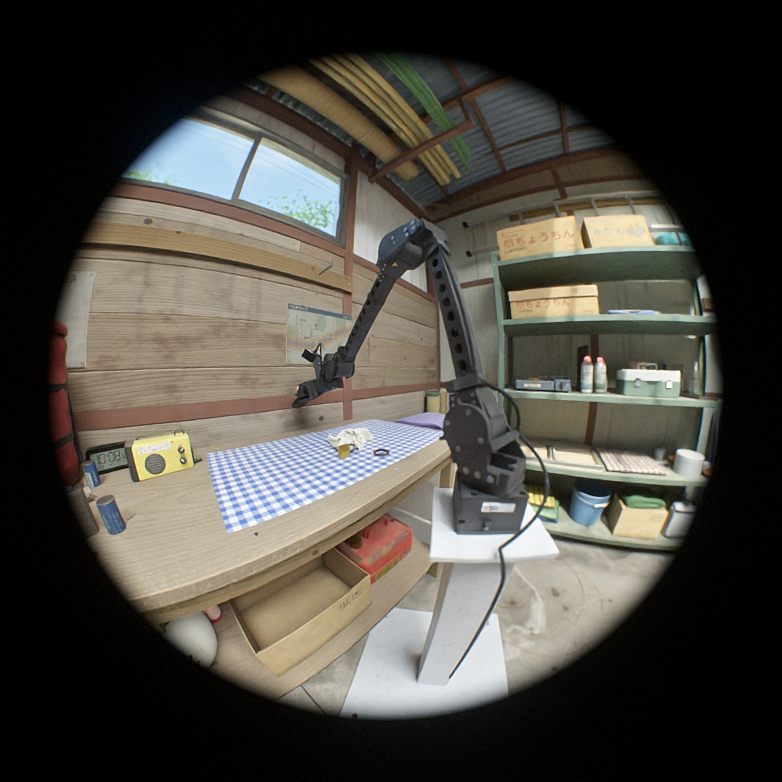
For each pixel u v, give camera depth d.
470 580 0.235
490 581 0.227
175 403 0.489
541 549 0.182
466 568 0.235
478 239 1.498
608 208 0.747
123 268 0.308
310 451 0.611
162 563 0.131
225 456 0.507
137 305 0.369
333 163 0.941
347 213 0.972
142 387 0.405
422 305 1.600
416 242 0.329
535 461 0.990
